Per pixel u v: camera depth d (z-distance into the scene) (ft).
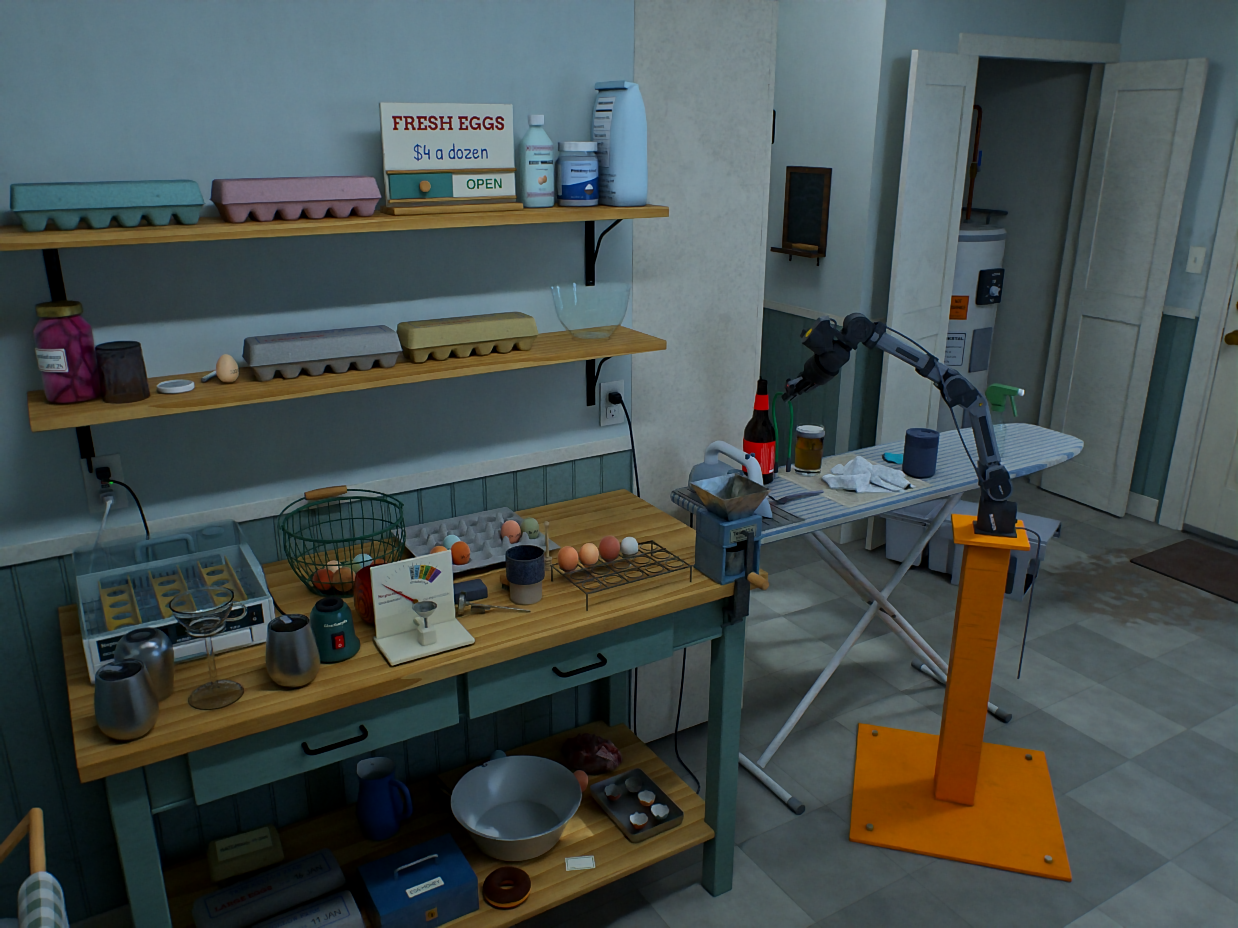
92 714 5.212
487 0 6.700
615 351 7.184
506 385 7.610
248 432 6.692
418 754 8.159
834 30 12.774
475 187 6.636
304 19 6.148
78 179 5.767
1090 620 12.124
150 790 5.142
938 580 13.179
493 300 7.351
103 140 5.777
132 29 5.695
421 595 5.956
